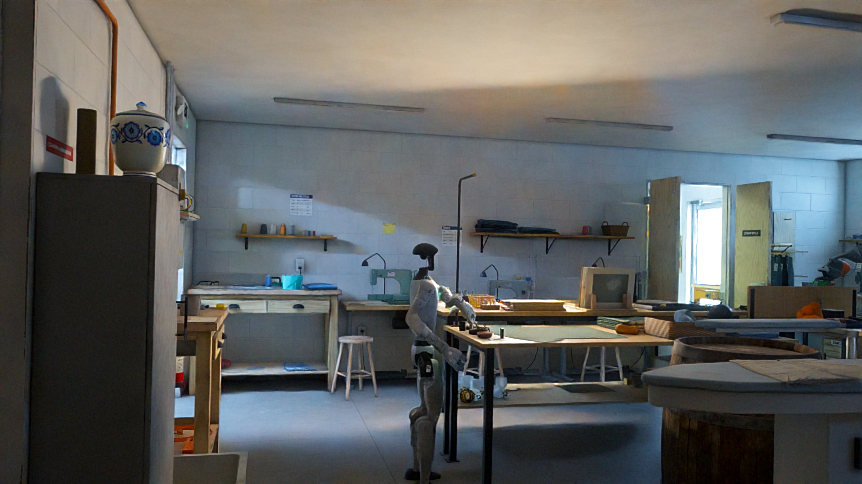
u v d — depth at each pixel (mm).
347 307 6041
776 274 7242
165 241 2315
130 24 3316
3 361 1973
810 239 7865
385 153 6685
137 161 2381
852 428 2173
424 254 3627
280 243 6443
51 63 2154
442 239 6819
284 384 6240
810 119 5611
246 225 6265
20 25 1986
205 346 3351
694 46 3709
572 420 5161
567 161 7145
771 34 3478
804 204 7846
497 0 3092
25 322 1987
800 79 4350
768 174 7732
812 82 4417
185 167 5609
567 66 4171
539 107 5388
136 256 2101
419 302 3481
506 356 6977
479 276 6911
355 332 6609
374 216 6657
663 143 7014
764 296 4818
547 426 4968
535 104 5280
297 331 6478
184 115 5033
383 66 4270
